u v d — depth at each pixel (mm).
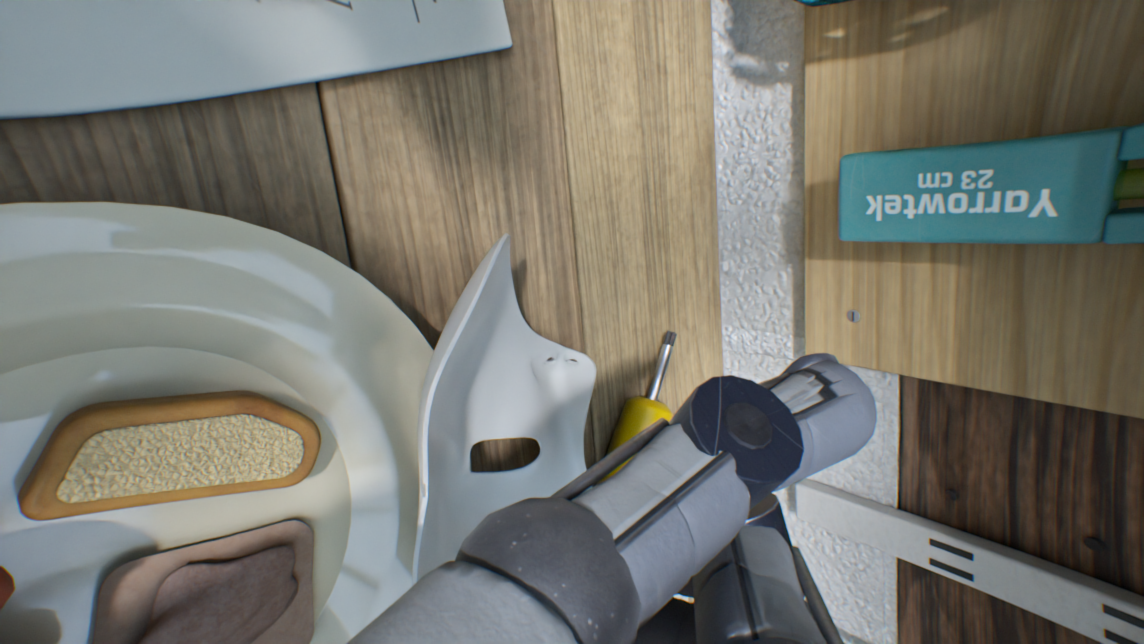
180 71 220
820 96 365
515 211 320
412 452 282
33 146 208
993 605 383
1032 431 346
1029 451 349
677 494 83
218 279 226
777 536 105
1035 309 316
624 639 73
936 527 384
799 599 89
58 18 202
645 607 78
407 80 277
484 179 307
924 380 378
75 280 203
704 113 399
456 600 66
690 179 399
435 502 253
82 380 219
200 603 238
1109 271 296
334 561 281
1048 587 347
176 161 229
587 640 69
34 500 205
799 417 97
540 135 324
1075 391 314
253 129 243
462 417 286
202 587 239
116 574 228
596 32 338
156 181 226
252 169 244
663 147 380
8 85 198
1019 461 354
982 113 313
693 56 386
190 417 226
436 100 286
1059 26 291
